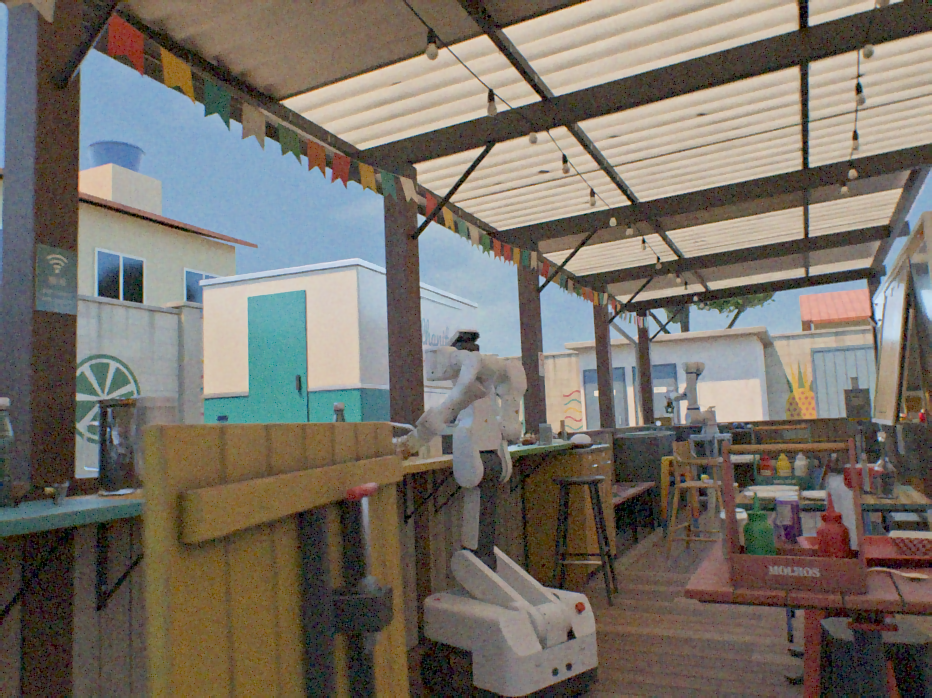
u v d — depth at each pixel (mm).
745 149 4837
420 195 4990
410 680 3210
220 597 672
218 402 7612
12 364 1990
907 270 5524
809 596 1438
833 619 2282
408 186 3918
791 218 6672
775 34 3397
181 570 615
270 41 3148
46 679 1925
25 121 2048
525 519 5196
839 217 6688
